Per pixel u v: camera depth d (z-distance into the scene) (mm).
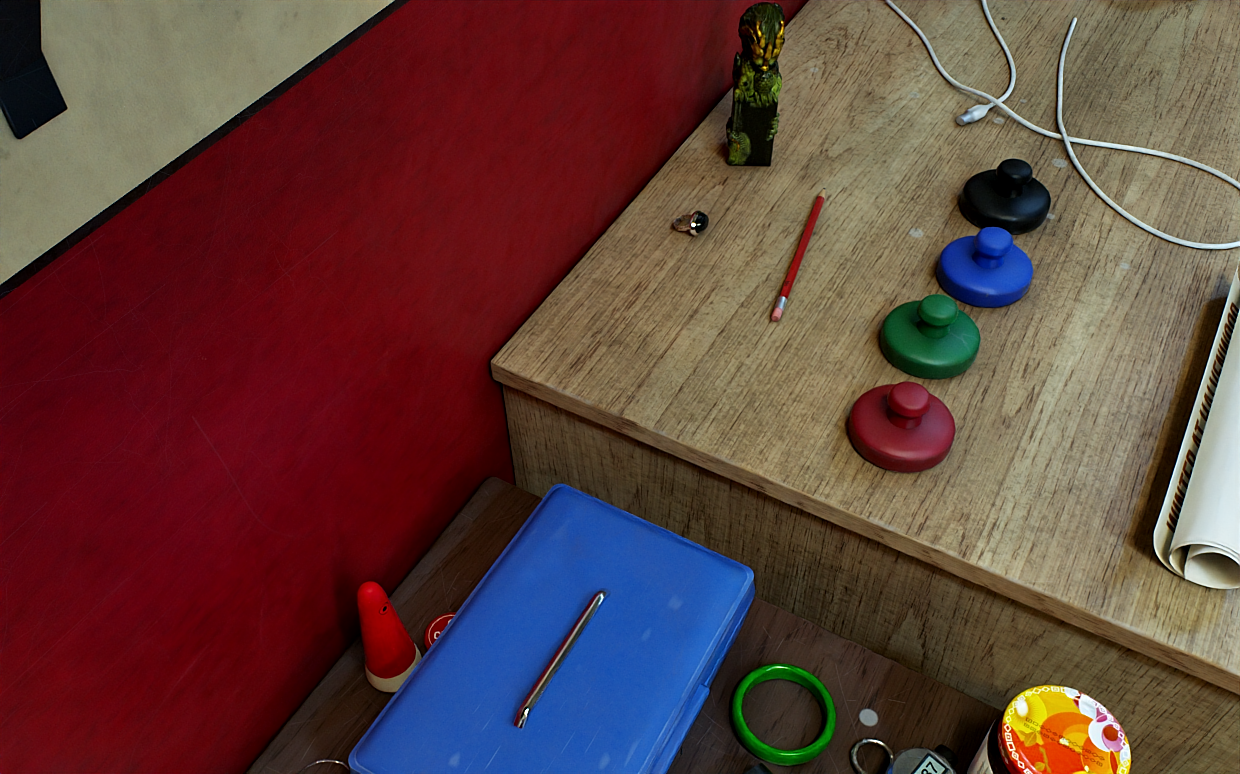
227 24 497
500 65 707
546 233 852
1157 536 706
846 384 821
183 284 532
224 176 530
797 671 778
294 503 685
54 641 546
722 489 821
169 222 510
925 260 913
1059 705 668
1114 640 698
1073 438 785
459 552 865
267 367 612
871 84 1087
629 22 845
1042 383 820
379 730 683
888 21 1164
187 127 499
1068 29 1149
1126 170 990
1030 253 917
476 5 660
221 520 627
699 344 850
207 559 629
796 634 815
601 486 906
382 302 687
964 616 779
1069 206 957
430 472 829
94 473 528
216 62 500
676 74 962
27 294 457
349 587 786
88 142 456
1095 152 1008
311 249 607
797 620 823
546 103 777
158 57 471
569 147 833
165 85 480
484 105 707
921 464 755
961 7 1181
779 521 813
